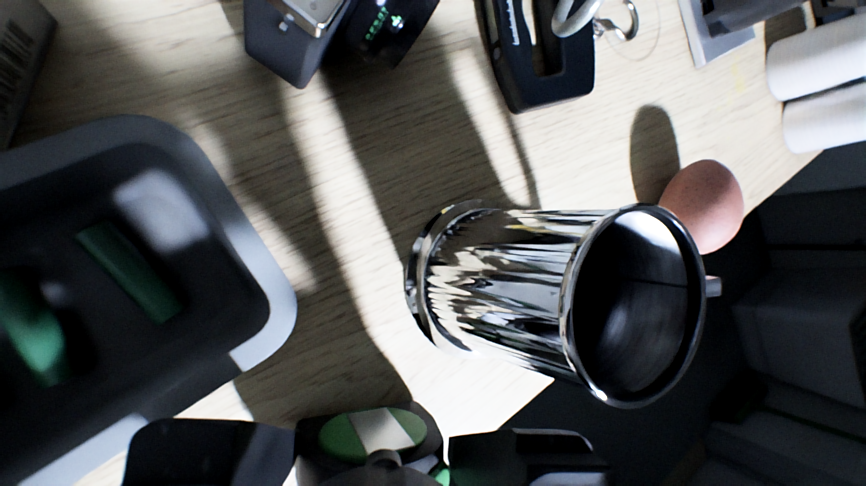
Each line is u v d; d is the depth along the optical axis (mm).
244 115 200
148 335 182
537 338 154
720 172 298
